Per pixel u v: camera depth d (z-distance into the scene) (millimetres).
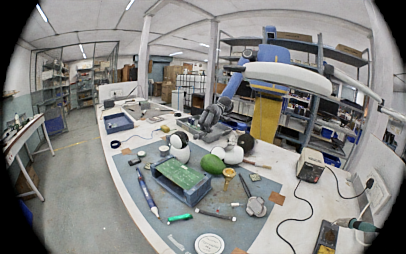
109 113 990
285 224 221
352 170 348
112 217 695
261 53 1025
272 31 861
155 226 221
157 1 1150
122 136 637
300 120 4362
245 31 2298
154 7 1230
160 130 772
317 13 721
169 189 344
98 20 1129
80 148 1477
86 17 851
